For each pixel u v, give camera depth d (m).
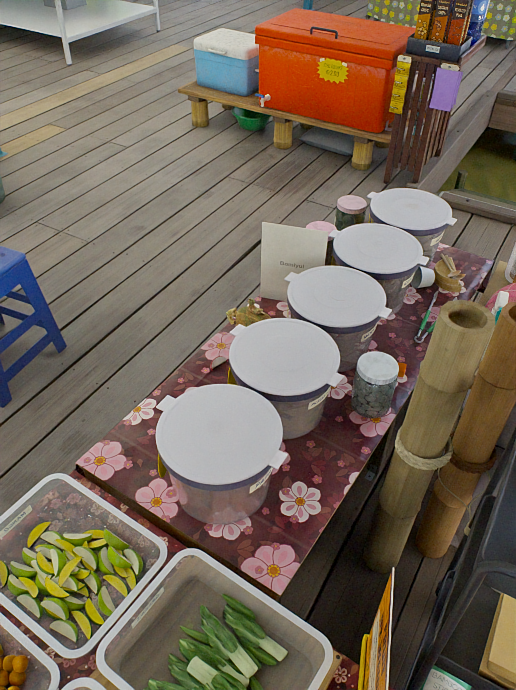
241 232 3.163
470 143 4.485
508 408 1.351
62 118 4.251
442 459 1.368
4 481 1.982
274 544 1.329
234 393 1.392
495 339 1.260
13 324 2.574
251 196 3.455
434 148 3.556
